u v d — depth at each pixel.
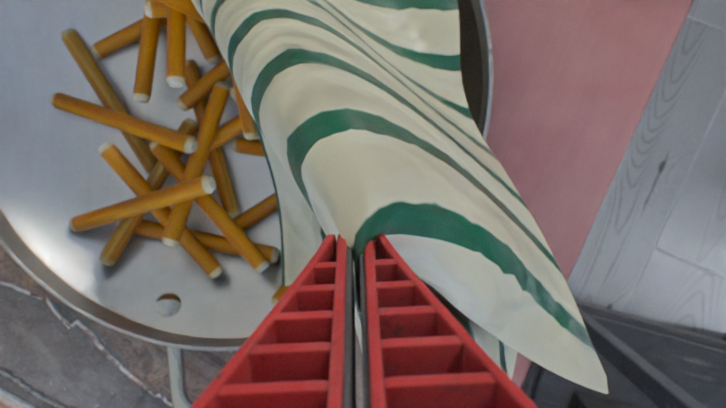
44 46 0.373
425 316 0.097
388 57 0.302
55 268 0.361
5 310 0.403
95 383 0.407
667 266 1.162
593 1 0.382
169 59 0.333
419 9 0.336
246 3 0.219
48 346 0.405
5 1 0.358
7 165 0.364
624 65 0.385
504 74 0.387
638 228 1.156
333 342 0.089
